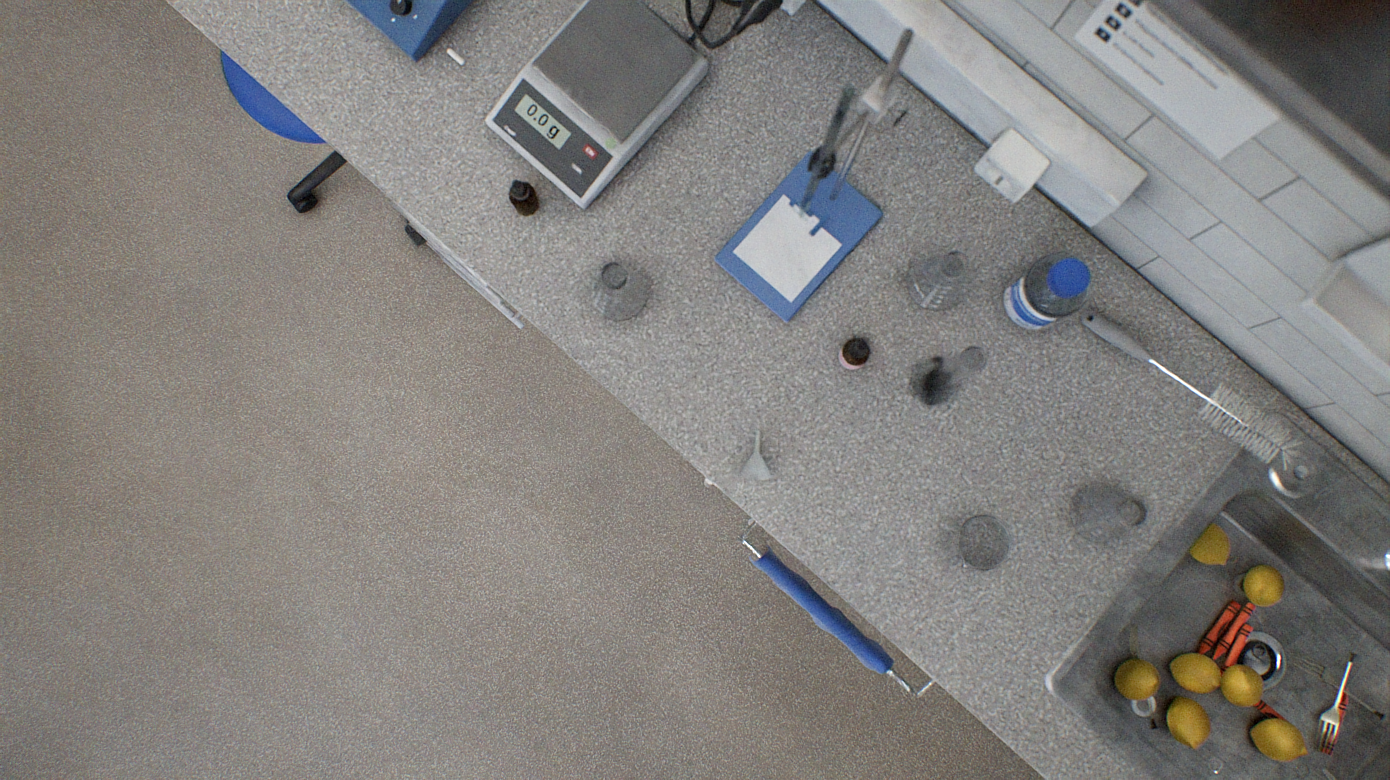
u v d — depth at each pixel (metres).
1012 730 1.764
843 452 1.807
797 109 1.863
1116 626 1.777
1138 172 1.574
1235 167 1.425
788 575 1.891
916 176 1.851
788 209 1.833
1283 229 1.458
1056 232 1.841
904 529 1.795
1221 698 1.934
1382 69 0.782
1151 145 1.519
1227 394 1.814
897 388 1.817
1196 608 1.949
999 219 1.843
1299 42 0.784
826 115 1.861
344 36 1.877
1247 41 0.785
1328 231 1.394
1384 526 1.791
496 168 1.854
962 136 1.857
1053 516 1.796
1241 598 1.950
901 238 1.841
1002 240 1.840
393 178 1.853
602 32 1.804
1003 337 1.824
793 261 1.824
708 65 1.870
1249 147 1.373
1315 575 1.911
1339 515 1.793
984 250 1.839
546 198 1.849
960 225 1.843
